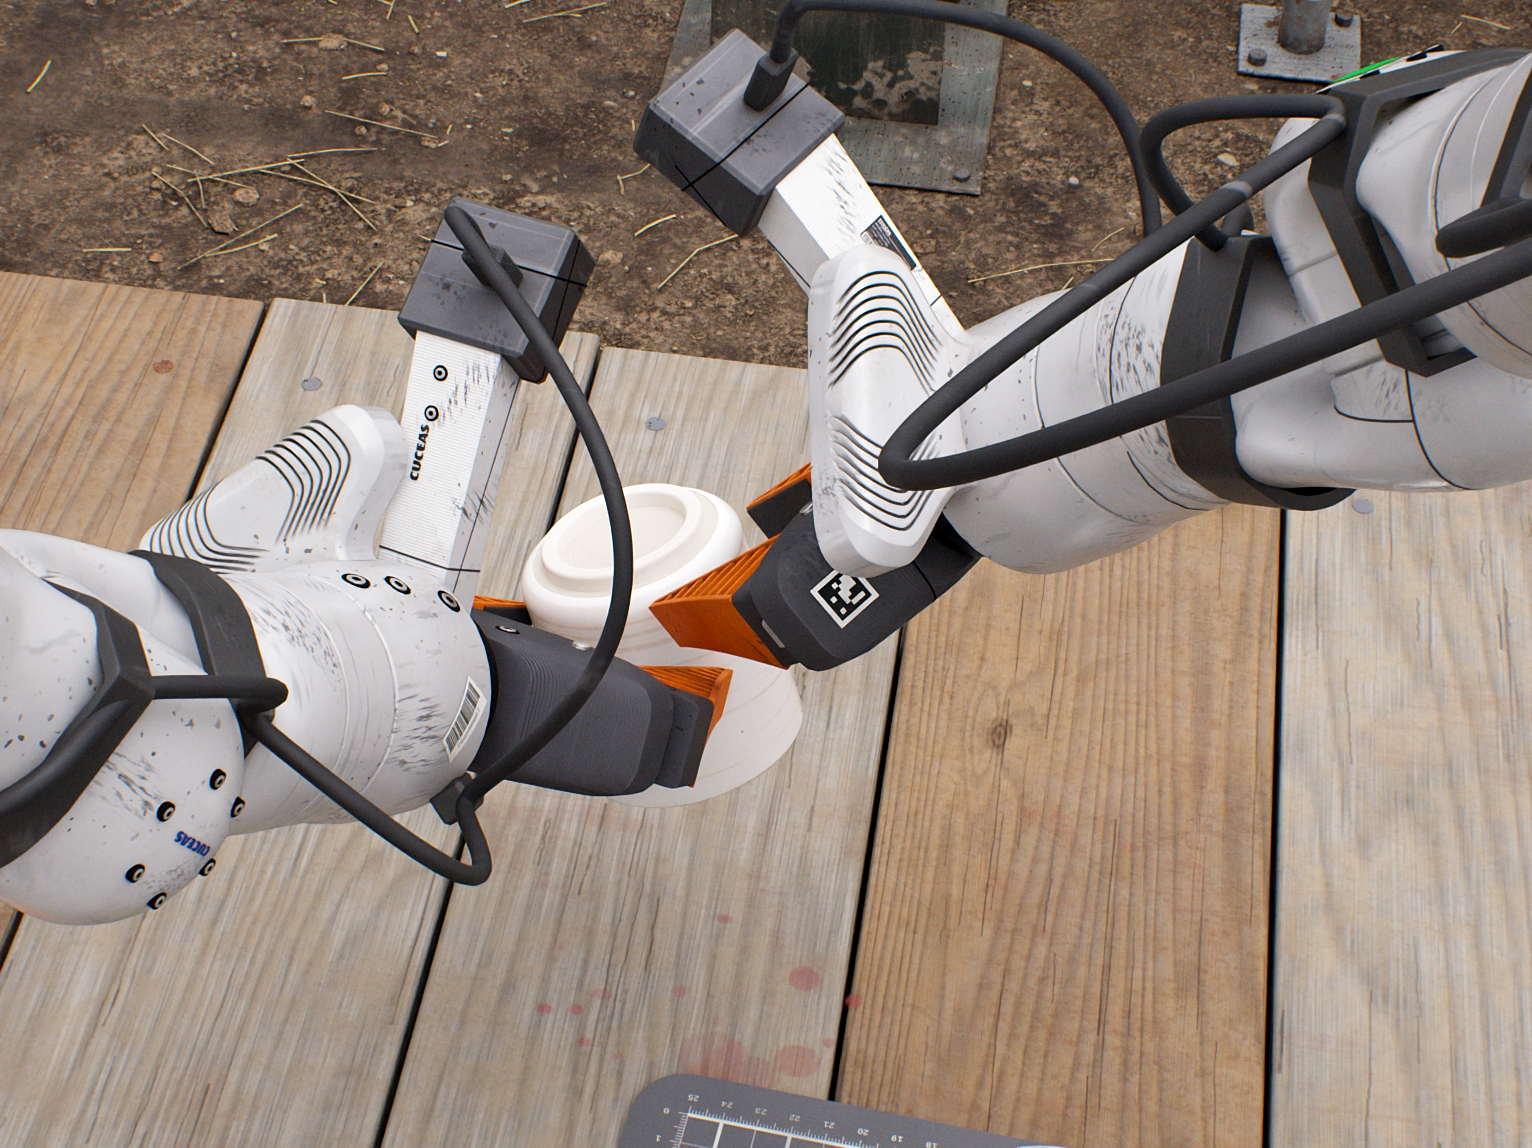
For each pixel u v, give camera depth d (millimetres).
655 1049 1143
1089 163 2887
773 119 857
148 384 1403
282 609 802
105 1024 1143
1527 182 583
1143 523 826
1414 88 677
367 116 2903
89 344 1422
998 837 1222
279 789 793
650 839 1216
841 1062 1143
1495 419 706
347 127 2891
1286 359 478
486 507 899
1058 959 1179
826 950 1179
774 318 2707
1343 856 1221
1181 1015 1161
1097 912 1196
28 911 703
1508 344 638
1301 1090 1138
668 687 934
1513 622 1319
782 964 1173
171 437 1377
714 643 968
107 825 695
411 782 857
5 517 1337
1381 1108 1133
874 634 884
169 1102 1119
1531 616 1322
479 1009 1153
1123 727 1268
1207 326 764
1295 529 1357
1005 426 827
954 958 1178
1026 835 1224
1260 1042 1154
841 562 827
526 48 2992
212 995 1154
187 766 708
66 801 677
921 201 2836
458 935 1179
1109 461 803
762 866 1208
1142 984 1172
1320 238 718
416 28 3003
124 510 1342
